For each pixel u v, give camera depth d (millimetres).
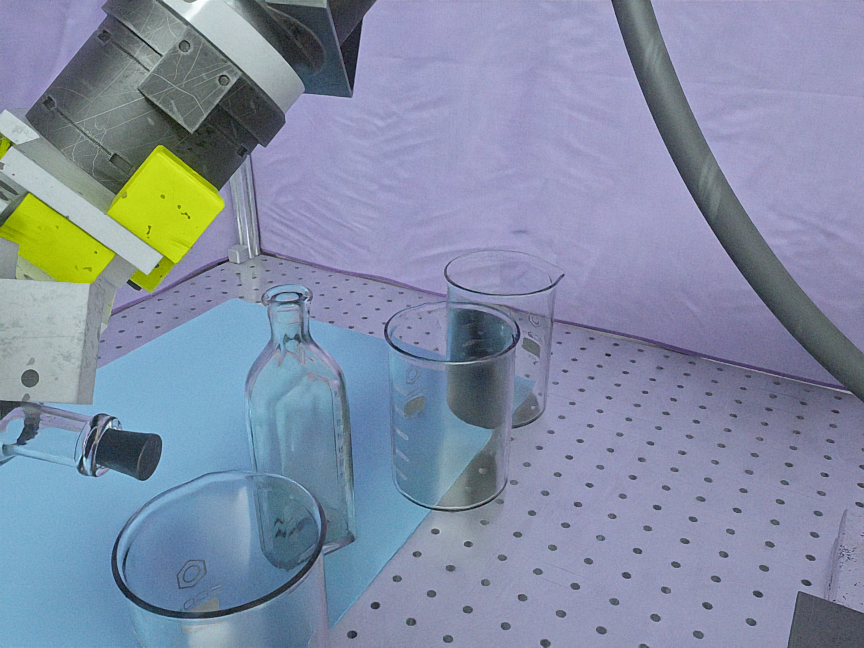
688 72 650
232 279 911
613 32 665
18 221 177
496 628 451
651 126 683
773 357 708
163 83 206
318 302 854
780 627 452
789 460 596
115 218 183
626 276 753
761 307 695
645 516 539
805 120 619
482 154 777
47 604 465
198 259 929
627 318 771
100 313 131
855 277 646
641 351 759
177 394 678
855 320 660
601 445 614
